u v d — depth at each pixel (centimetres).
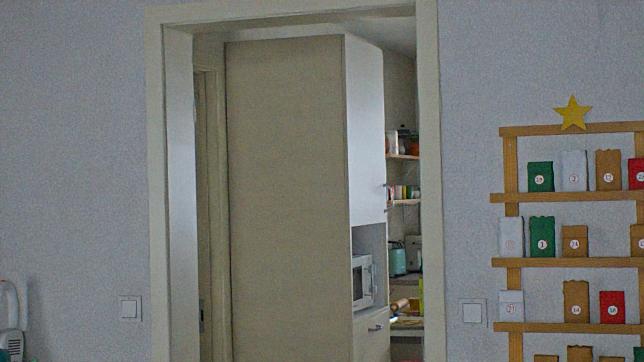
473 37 318.1
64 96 364.5
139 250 355.0
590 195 298.5
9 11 371.7
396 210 764.7
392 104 765.8
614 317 298.4
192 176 368.5
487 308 316.7
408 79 810.8
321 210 476.4
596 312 306.4
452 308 320.2
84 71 361.9
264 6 338.6
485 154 316.9
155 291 351.4
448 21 320.6
